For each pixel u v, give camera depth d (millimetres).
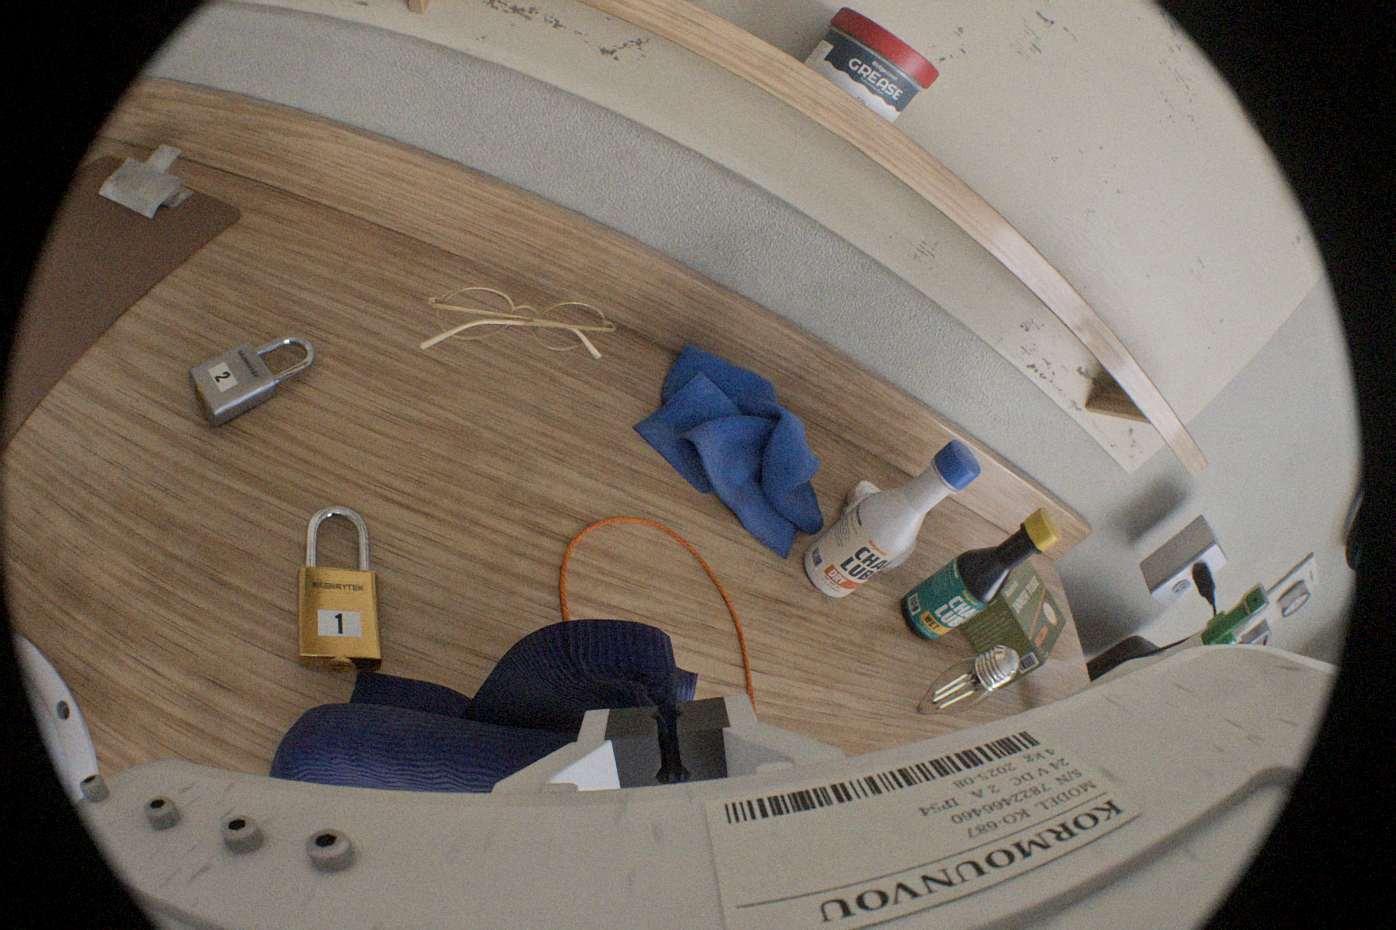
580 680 135
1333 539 707
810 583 434
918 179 307
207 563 225
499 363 405
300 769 174
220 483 250
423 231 431
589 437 408
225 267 319
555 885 53
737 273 482
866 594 460
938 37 302
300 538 262
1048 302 355
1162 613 869
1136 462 577
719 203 437
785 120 366
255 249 342
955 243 423
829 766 72
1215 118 275
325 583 242
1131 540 713
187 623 204
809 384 534
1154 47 252
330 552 268
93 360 226
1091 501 658
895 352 528
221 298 305
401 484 312
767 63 265
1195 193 336
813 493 478
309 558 249
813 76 268
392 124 379
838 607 434
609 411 433
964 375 540
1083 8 251
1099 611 851
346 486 293
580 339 465
